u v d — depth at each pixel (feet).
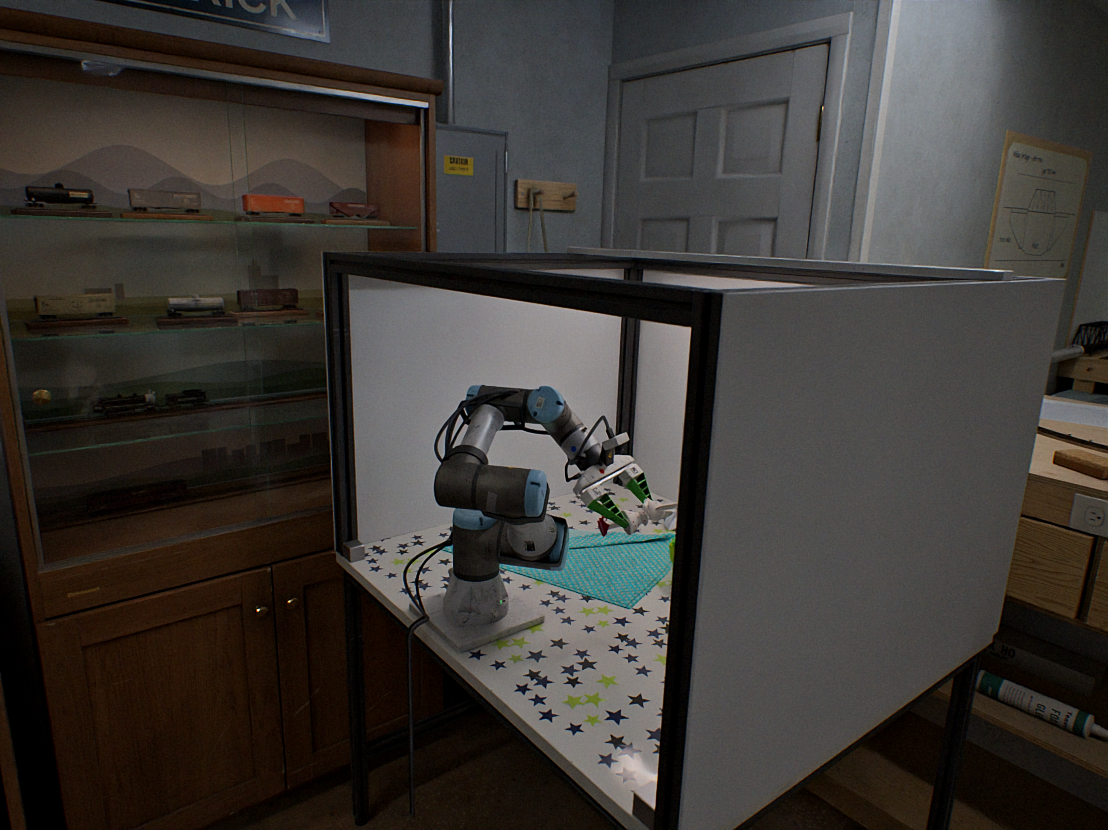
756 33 6.829
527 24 7.596
